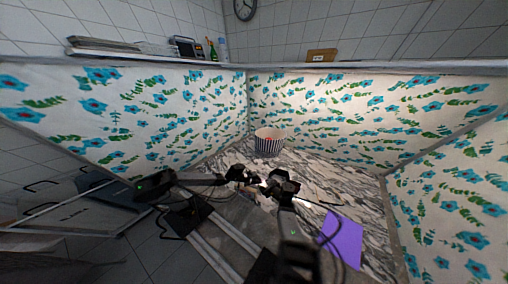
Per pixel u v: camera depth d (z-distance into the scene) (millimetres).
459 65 337
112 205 901
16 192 701
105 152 530
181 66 587
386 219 640
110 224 933
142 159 663
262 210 668
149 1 779
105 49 623
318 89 773
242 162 1020
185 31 993
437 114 577
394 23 725
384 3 699
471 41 644
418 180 640
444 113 564
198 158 997
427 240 468
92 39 578
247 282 407
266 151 993
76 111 420
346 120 807
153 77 536
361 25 791
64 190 835
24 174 713
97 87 431
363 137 821
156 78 546
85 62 380
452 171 520
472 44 648
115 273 845
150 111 587
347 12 785
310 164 1016
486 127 497
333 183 843
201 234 563
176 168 871
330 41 912
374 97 656
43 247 958
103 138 504
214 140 1044
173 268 872
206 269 871
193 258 921
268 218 632
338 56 943
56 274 574
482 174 430
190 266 883
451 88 509
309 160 1063
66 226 732
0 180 663
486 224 362
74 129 435
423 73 511
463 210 423
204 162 1010
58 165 797
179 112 698
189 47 961
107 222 909
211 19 1099
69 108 407
